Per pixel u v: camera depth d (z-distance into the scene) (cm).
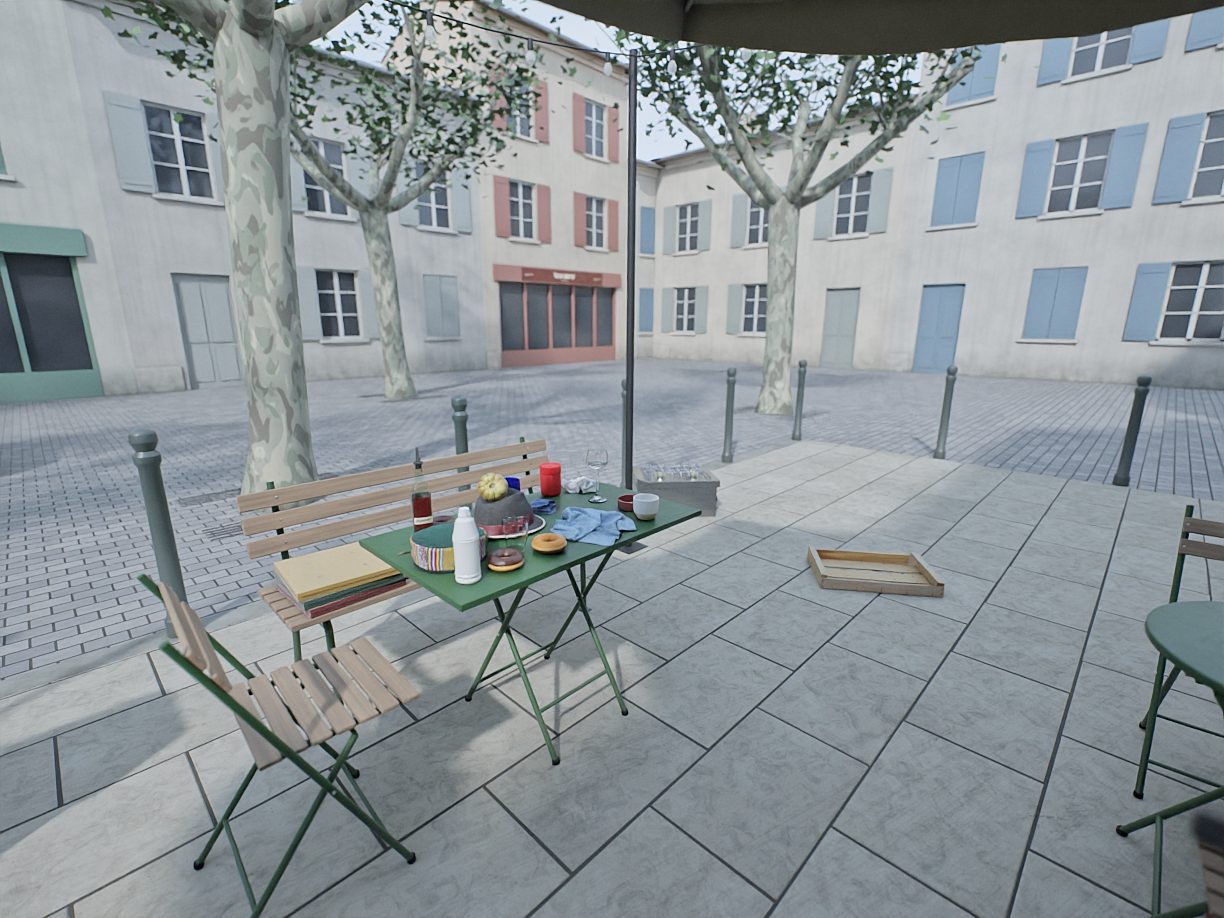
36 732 194.8
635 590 297.0
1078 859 148.7
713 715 203.0
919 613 273.5
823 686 218.9
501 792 170.0
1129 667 230.7
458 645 246.9
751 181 847.8
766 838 154.7
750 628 260.4
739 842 153.5
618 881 142.9
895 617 269.9
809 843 153.2
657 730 195.5
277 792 170.1
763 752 185.5
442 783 173.3
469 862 147.9
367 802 153.5
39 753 185.3
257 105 372.5
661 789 171.0
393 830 157.4
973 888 141.0
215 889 141.0
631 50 286.7
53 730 195.7
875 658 237.2
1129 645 246.3
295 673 152.6
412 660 236.1
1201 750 186.3
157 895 139.5
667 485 399.8
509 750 186.5
